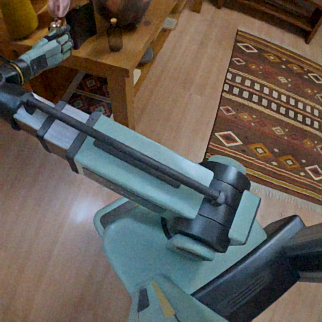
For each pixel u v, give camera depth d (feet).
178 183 1.370
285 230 1.909
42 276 3.573
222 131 4.669
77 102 3.898
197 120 4.730
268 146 4.638
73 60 2.240
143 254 1.814
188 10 5.929
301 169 4.526
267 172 4.449
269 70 5.350
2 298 3.347
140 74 4.201
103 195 4.120
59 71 4.235
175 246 1.413
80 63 2.254
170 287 0.982
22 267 3.584
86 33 2.165
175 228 1.375
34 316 3.317
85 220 3.955
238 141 4.622
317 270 1.518
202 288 1.735
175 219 1.420
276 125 4.823
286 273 1.784
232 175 1.422
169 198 1.347
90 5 1.919
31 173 4.149
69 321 3.359
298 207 4.263
